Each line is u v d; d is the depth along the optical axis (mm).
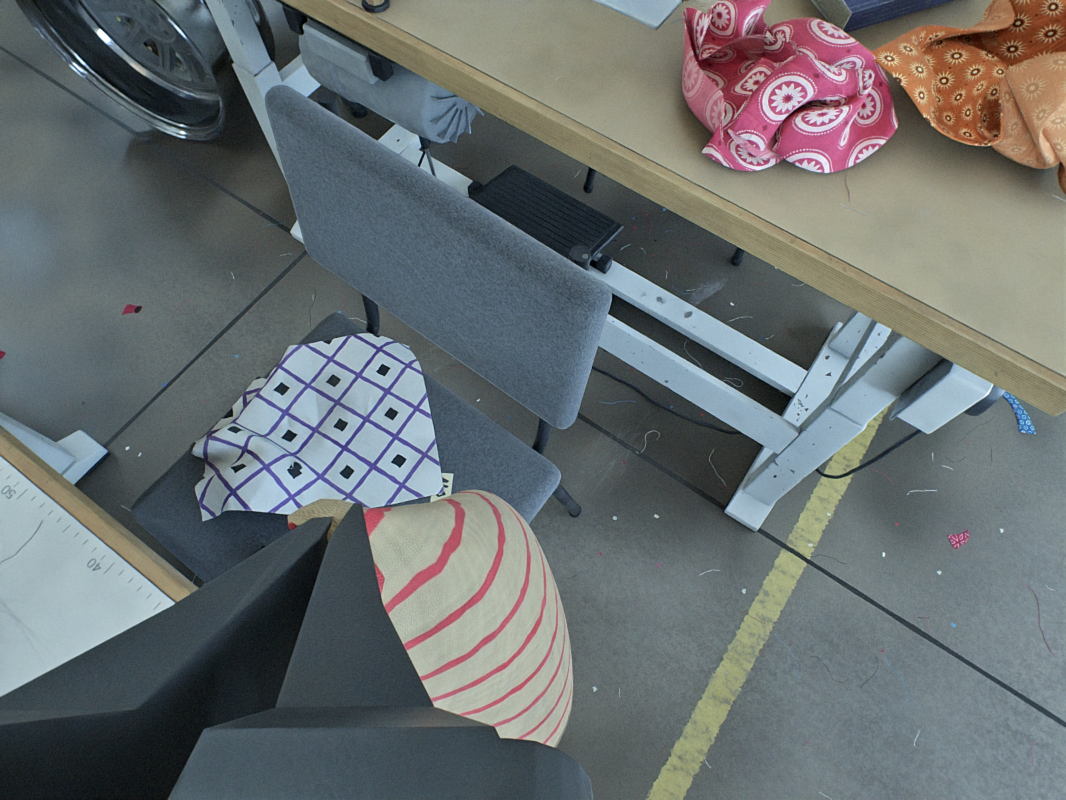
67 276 1487
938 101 696
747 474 1293
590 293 551
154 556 526
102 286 1479
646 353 1081
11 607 489
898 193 664
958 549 1280
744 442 1360
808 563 1263
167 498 825
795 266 655
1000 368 604
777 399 1400
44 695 71
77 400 1368
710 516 1296
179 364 1405
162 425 1349
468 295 651
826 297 1505
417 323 760
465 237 588
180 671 75
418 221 616
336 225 718
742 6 679
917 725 1155
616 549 1267
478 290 634
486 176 1627
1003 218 654
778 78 610
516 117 727
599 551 1265
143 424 1349
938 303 612
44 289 1473
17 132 1653
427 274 672
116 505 1282
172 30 1494
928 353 729
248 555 799
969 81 685
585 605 1224
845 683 1179
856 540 1283
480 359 727
